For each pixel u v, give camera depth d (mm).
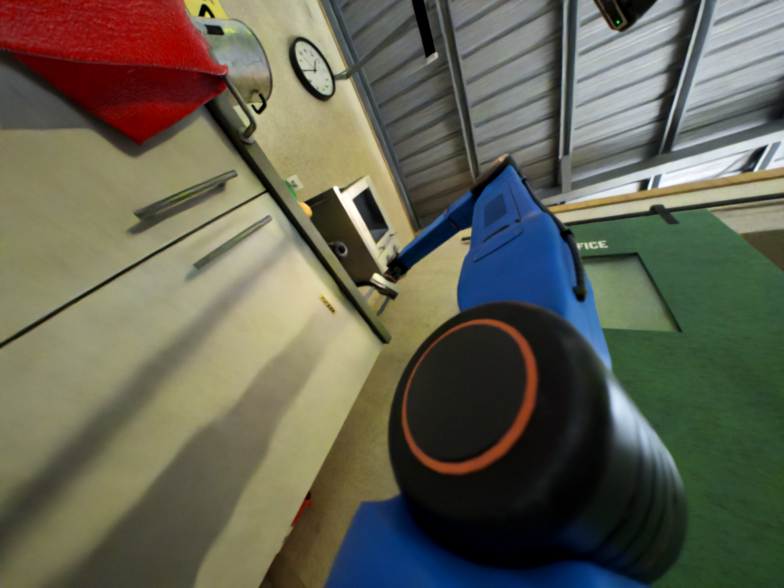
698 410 503
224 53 524
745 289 637
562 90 1661
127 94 247
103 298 254
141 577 268
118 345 265
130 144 270
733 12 1234
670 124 1690
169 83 279
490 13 1484
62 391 225
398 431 129
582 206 1405
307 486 511
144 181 284
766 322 556
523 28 1505
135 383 277
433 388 127
